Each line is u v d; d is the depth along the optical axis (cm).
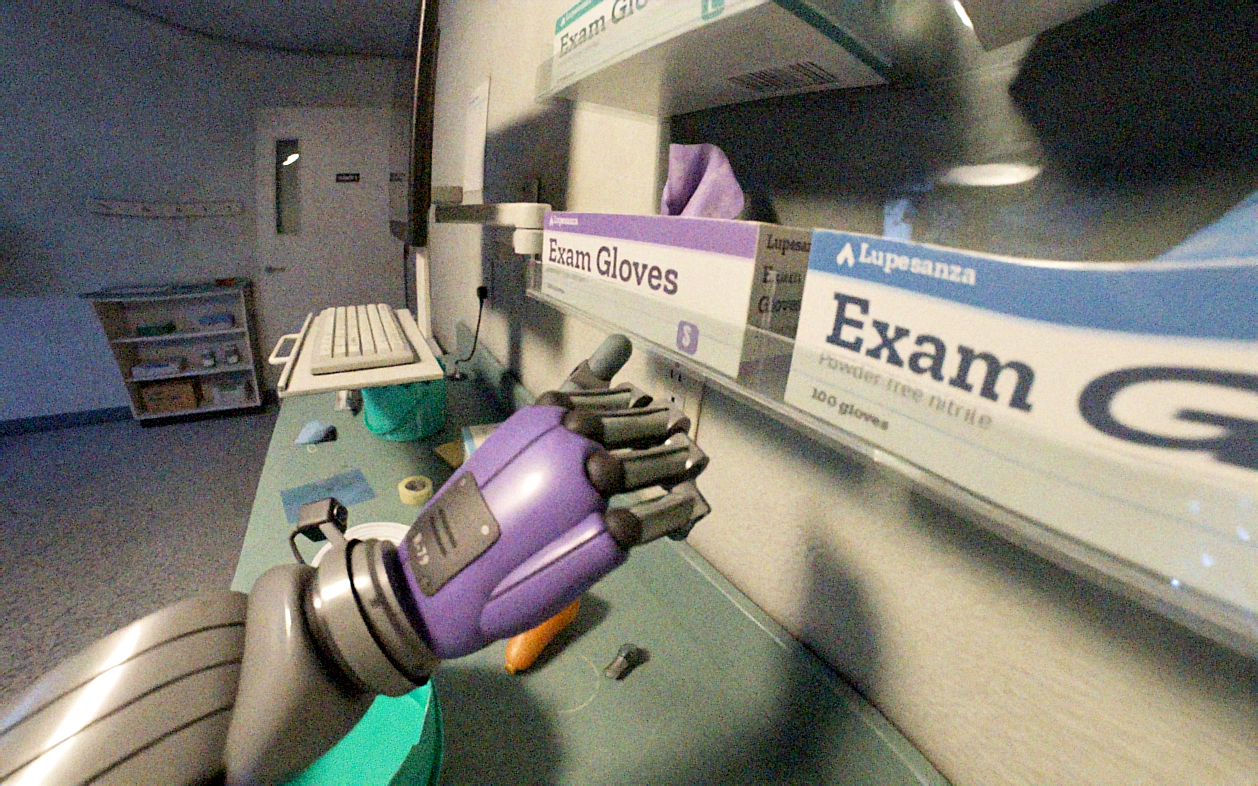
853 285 14.5
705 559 43.4
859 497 27.7
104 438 197.9
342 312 74.7
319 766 26.6
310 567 14.6
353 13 175.6
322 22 181.2
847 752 25.8
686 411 43.6
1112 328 8.2
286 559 47.0
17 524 143.3
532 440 15.4
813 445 31.2
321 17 175.9
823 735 27.5
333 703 11.0
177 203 204.1
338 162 239.4
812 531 31.4
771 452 35.0
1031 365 9.4
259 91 209.0
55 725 9.9
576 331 64.5
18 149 175.8
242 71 201.2
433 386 80.7
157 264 207.0
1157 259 10.6
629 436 16.8
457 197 67.0
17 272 184.6
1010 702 19.4
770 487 35.2
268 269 230.9
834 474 29.6
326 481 65.1
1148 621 15.8
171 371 211.9
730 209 28.8
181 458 187.6
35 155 177.5
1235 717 15.3
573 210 61.6
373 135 245.1
